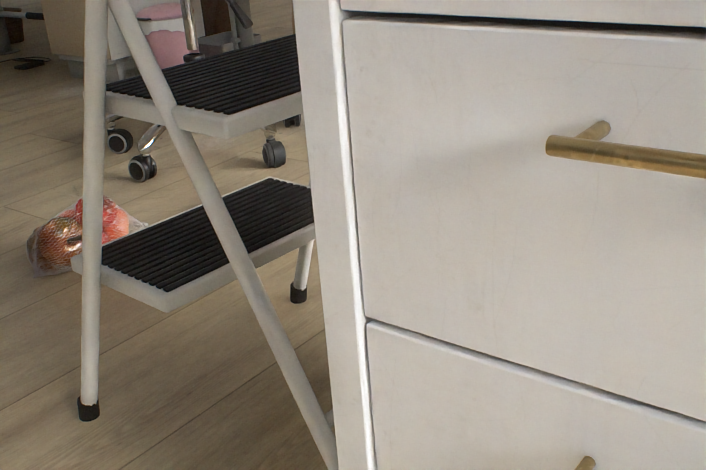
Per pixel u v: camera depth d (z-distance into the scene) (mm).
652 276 432
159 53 2855
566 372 486
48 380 1262
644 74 398
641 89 401
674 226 415
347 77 508
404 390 573
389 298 551
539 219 461
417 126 489
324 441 848
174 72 975
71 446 1109
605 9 398
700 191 401
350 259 554
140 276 1026
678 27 826
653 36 391
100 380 1250
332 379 607
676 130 398
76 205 1592
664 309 434
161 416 1155
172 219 1187
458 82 461
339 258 559
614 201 430
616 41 400
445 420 559
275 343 846
